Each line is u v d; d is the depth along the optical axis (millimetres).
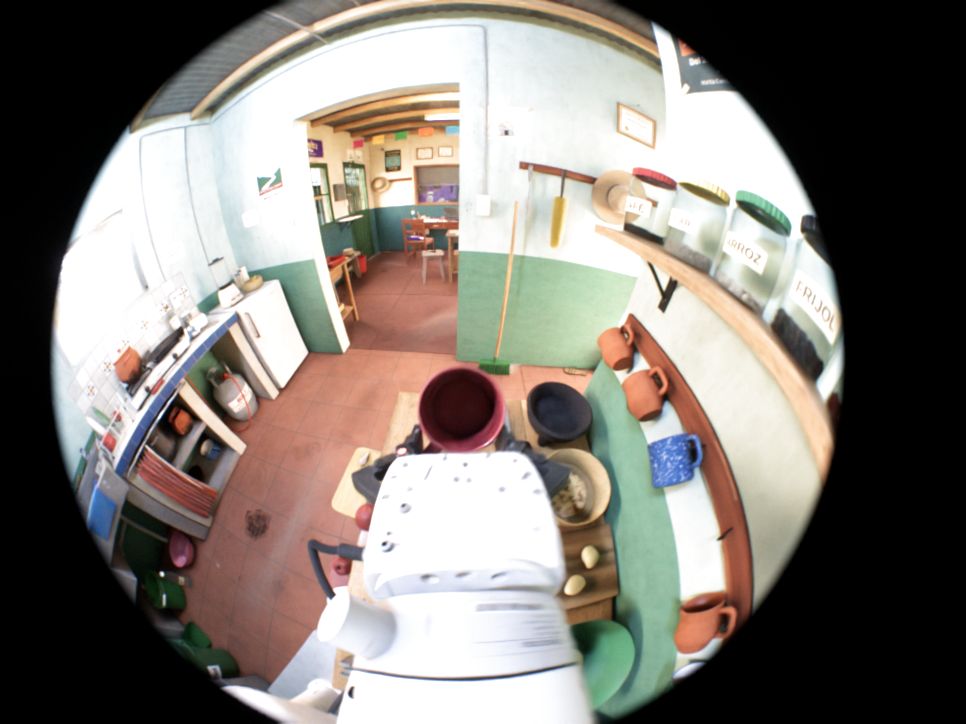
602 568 309
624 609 203
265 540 804
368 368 1919
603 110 572
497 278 1457
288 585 641
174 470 560
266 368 1503
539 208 1108
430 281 3357
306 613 543
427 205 4135
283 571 696
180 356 774
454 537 77
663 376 298
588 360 1830
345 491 745
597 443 564
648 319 387
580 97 558
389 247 4839
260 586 575
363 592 312
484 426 274
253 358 1372
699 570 103
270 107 582
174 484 548
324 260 1579
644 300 397
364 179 3499
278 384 1628
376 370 1900
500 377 1832
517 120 761
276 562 723
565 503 453
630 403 351
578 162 862
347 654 180
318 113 754
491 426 233
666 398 322
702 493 177
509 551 68
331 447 1343
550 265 1340
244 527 820
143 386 485
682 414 262
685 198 203
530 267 1373
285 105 609
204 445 1069
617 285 1334
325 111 758
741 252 87
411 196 4016
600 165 834
